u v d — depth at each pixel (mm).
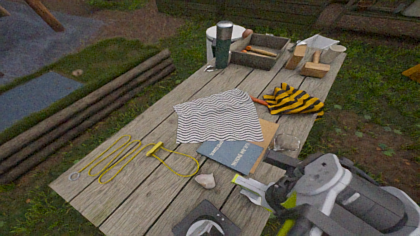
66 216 1056
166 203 456
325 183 125
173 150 566
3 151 1052
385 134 1314
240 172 485
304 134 574
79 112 1325
